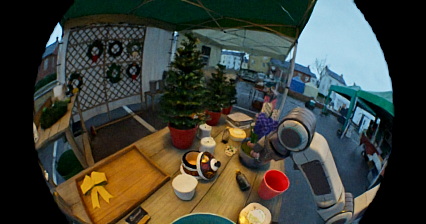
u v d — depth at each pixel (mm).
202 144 504
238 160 533
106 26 879
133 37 1618
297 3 614
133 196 255
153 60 2361
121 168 337
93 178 210
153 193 299
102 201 169
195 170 384
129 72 1794
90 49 829
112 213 154
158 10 1516
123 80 1885
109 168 308
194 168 380
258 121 483
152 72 2484
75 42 492
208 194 346
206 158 396
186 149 553
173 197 309
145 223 183
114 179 277
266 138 227
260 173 461
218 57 5015
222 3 1332
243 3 1207
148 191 278
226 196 346
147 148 496
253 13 1391
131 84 2097
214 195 345
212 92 691
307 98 8662
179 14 1909
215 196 342
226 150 583
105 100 1542
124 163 365
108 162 324
